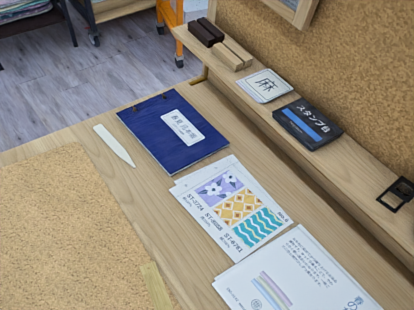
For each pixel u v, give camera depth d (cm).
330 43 61.8
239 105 94.6
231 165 85.5
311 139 65.6
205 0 192.2
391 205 60.8
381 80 57.5
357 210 77.7
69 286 68.3
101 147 86.5
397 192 57.7
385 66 55.8
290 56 70.9
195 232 75.9
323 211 80.4
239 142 89.8
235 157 86.9
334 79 64.9
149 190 80.8
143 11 235.3
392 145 62.1
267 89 73.1
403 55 52.7
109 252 72.2
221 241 74.9
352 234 77.8
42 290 67.6
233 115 94.6
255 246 74.7
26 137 175.2
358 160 65.6
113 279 69.4
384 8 51.5
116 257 71.7
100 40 217.3
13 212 75.8
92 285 68.6
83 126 89.7
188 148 86.2
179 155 85.0
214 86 100.1
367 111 62.6
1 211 75.8
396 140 60.9
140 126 88.9
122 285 68.8
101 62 207.0
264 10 70.4
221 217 77.8
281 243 75.3
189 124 90.2
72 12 230.2
